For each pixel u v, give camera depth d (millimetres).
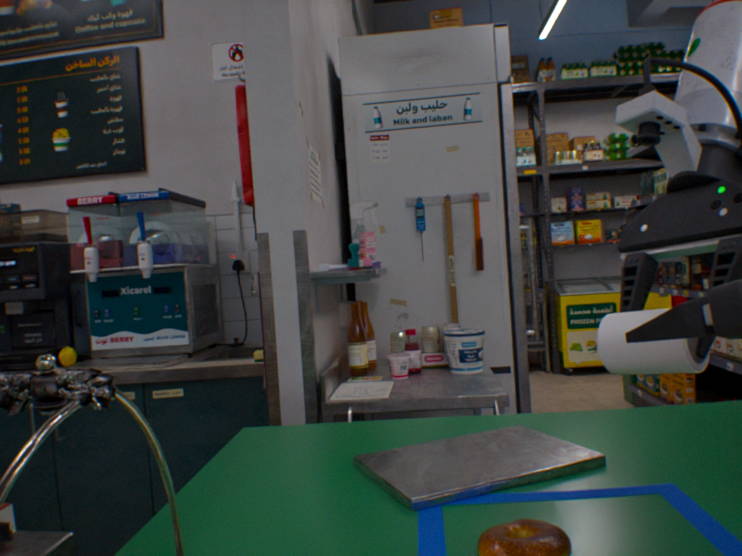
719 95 454
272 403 1550
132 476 2118
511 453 956
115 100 2657
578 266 6666
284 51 1520
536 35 6616
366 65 2210
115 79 2654
